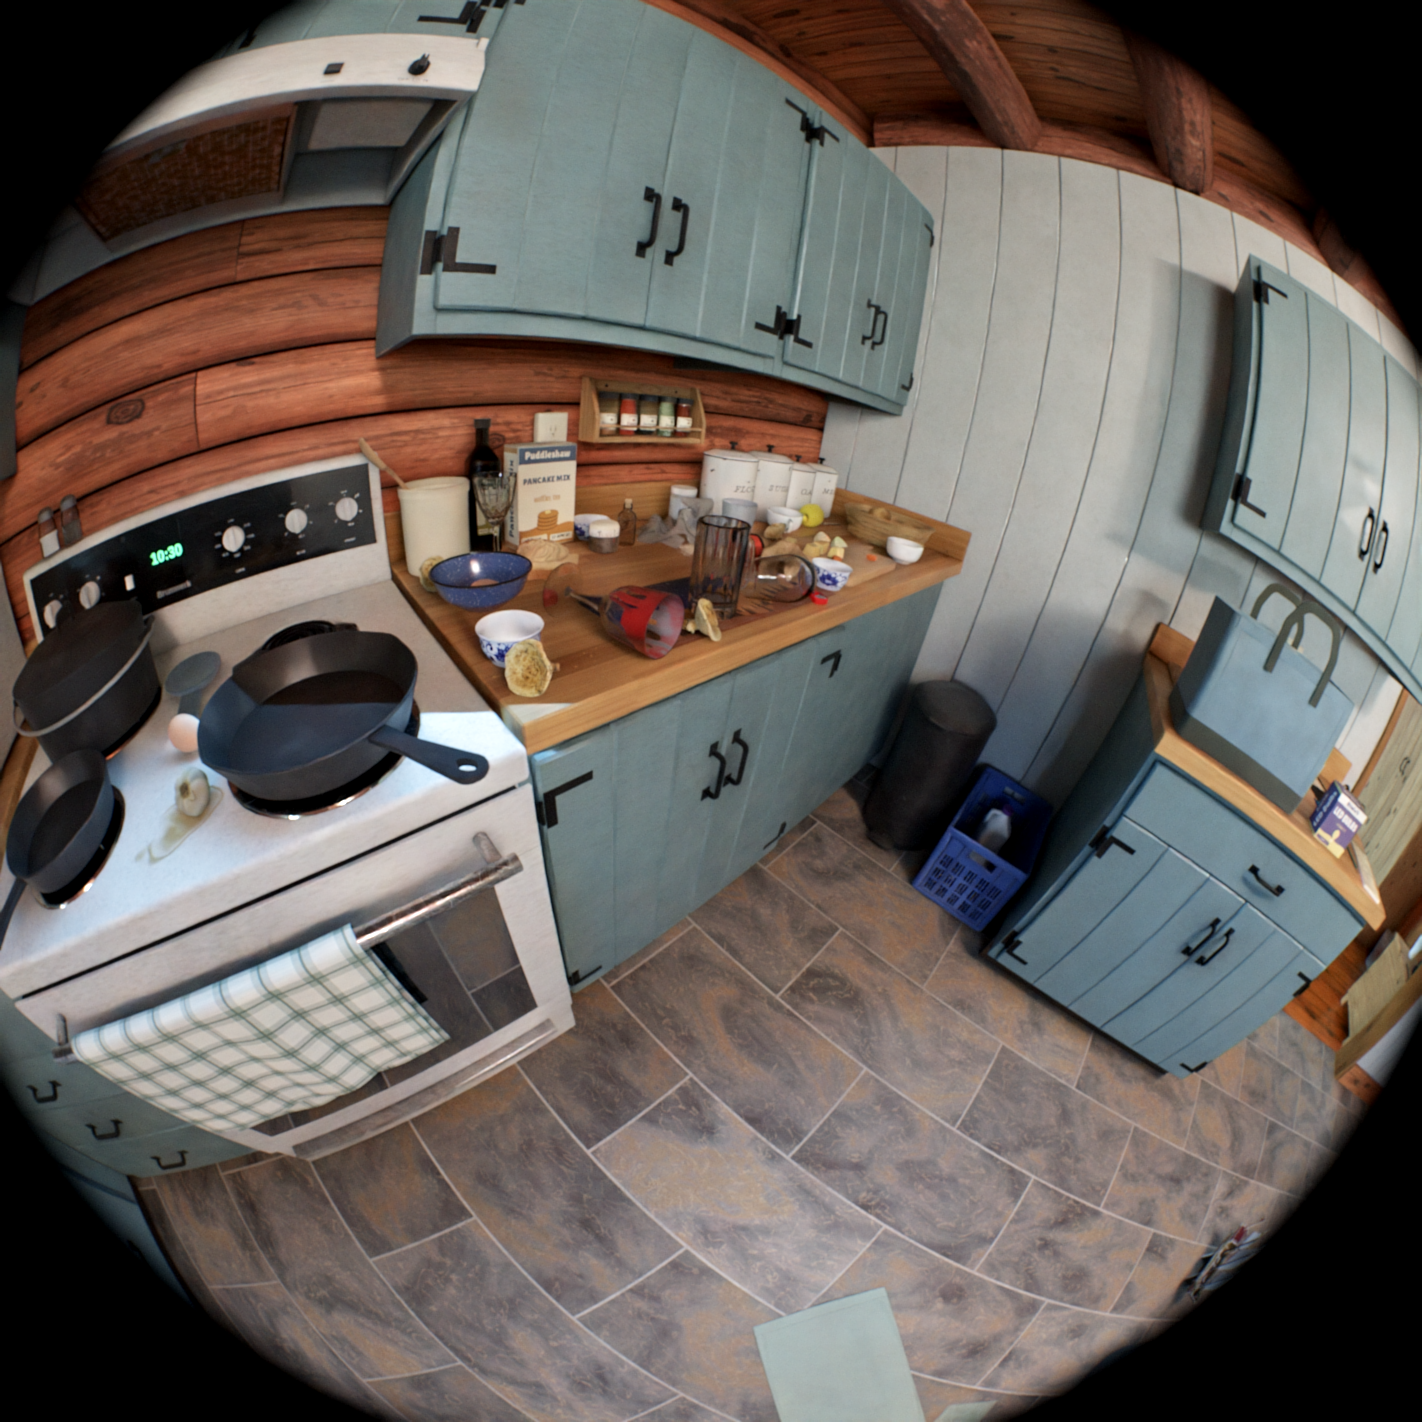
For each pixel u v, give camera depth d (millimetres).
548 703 518
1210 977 565
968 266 993
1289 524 451
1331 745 341
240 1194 292
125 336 236
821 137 575
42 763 233
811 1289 431
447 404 794
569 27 204
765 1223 587
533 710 504
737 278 701
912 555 1170
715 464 1194
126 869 218
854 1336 295
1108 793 873
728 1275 474
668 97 384
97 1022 132
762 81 419
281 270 410
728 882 1240
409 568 784
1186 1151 409
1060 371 960
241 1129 272
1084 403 949
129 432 337
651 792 759
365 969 342
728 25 429
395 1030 405
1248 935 492
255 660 425
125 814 261
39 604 260
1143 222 495
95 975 144
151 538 427
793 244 748
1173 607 944
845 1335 302
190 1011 201
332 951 310
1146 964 714
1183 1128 488
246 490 536
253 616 622
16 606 227
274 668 448
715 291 691
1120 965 772
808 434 1589
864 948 1223
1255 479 493
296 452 614
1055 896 909
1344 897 262
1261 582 693
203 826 295
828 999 1086
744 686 807
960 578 1448
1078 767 1297
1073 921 867
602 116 367
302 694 456
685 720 731
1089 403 938
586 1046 927
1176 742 619
